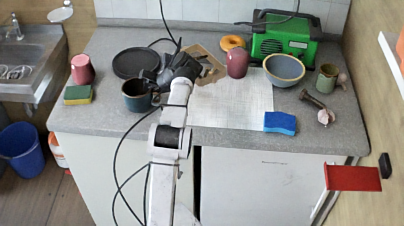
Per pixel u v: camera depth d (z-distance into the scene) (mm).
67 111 1182
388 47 529
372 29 1131
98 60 1375
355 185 981
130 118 1164
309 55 1304
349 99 1241
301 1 1377
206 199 1425
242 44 1394
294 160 1195
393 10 951
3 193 1943
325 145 1094
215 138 1111
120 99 1225
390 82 979
